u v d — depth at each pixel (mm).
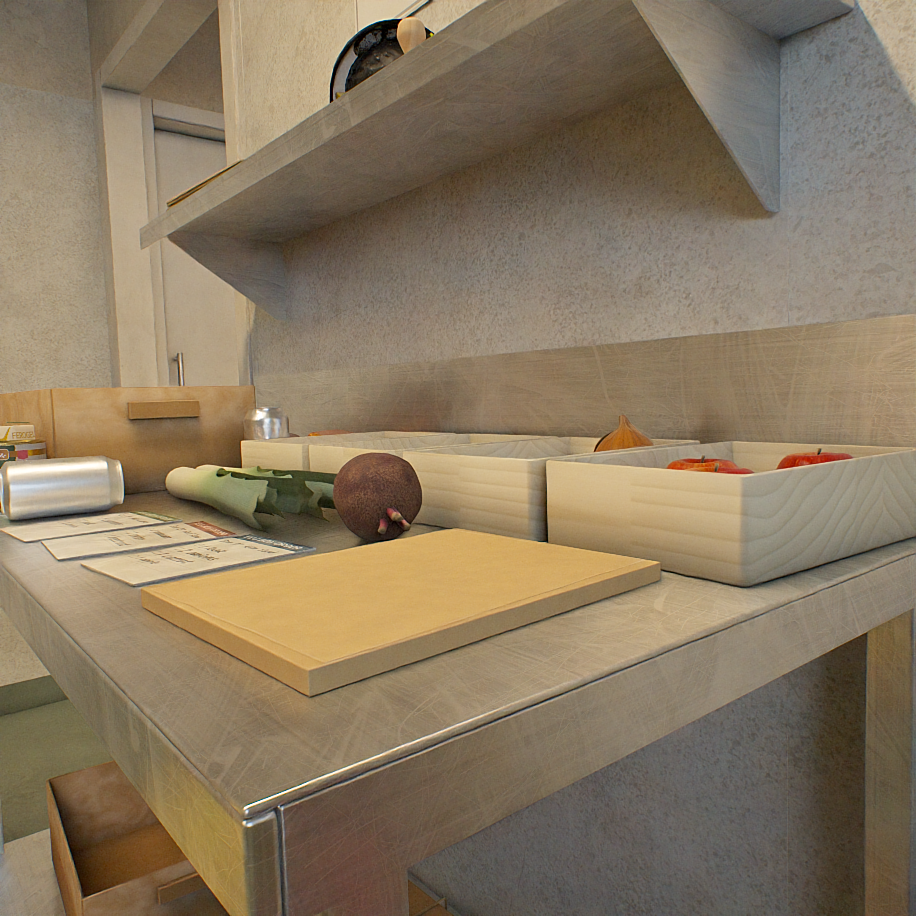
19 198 2425
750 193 737
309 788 240
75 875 1043
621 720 340
